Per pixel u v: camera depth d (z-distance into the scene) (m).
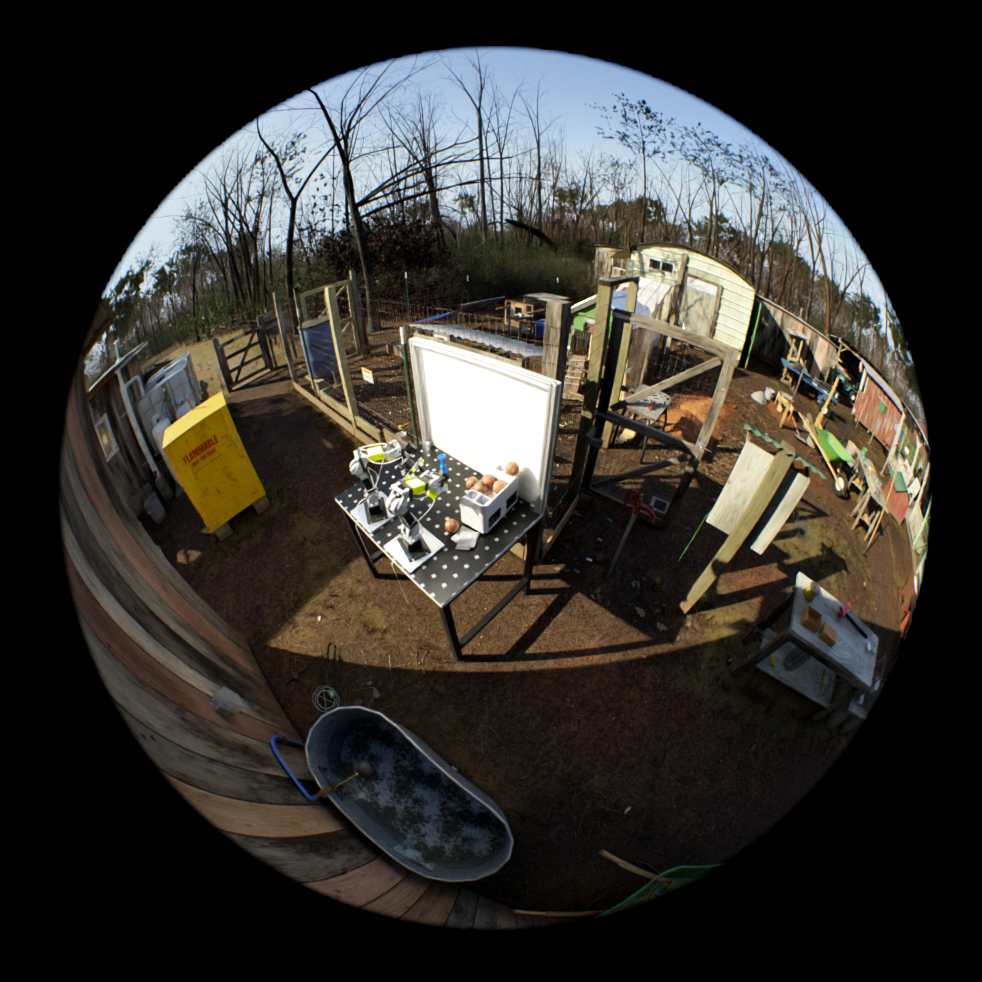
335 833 0.717
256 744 0.926
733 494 1.641
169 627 0.886
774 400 5.564
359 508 1.890
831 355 5.718
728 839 0.612
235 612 2.177
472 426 1.950
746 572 2.501
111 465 2.146
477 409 1.838
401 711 1.803
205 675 0.965
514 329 6.855
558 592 2.505
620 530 2.954
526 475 1.845
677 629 2.190
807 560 2.483
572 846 1.046
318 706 1.741
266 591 2.386
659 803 1.188
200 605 1.463
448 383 1.892
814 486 3.407
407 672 2.017
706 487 3.382
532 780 1.464
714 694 1.734
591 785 1.398
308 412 4.647
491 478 1.814
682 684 1.850
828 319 10.787
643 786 1.325
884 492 3.122
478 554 1.686
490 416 1.795
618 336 2.145
